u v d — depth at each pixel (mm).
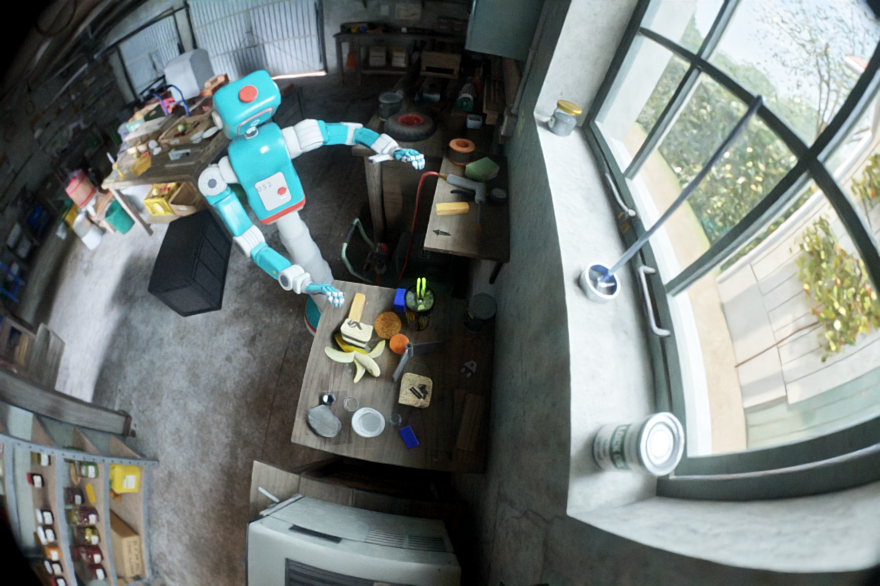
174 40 1995
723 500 165
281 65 3198
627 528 179
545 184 551
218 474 1080
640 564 128
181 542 749
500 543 417
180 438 1102
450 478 1172
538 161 612
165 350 1327
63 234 1343
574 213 492
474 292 1401
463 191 845
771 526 68
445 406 701
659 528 157
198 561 725
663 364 340
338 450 607
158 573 508
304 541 321
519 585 288
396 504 626
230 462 1138
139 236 1678
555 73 566
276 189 705
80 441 478
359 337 674
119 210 1452
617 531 177
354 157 2397
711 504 171
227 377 1368
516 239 739
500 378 687
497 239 798
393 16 2660
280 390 1409
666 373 333
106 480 486
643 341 385
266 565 273
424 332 788
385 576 311
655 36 320
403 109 1355
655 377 350
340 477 1134
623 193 497
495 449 606
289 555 297
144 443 984
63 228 1318
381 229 1696
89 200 1245
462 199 856
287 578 268
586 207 508
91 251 1461
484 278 1166
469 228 803
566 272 423
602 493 274
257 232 703
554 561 240
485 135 1308
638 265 435
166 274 1170
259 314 1594
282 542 307
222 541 870
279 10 2296
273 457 1221
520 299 632
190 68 1695
